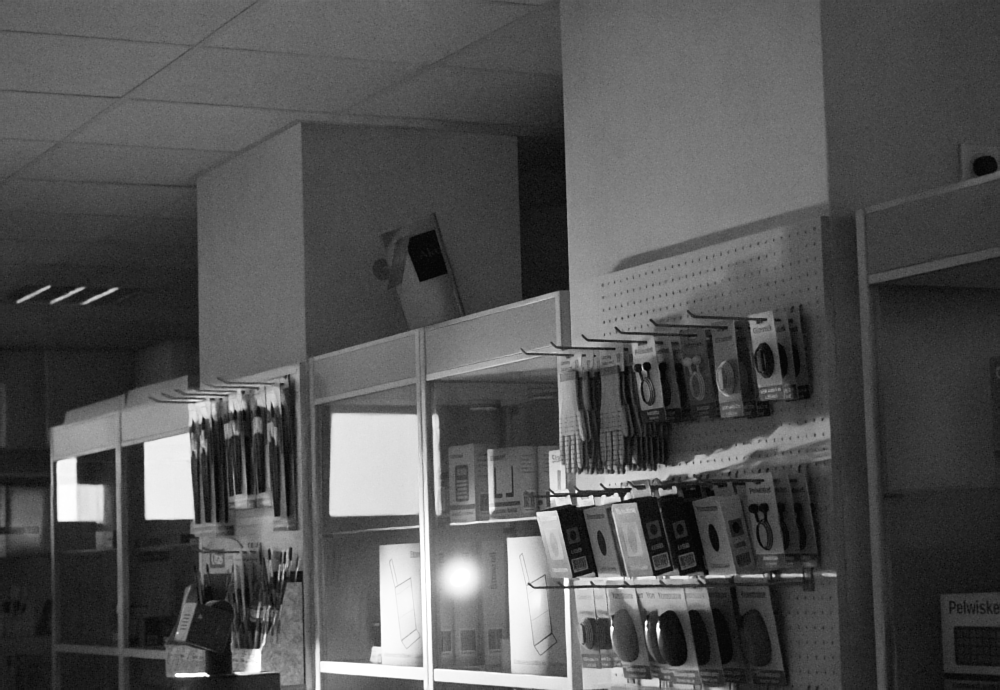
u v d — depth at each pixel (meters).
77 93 5.590
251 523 6.249
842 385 3.719
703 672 3.938
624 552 3.894
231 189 6.509
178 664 6.419
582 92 4.549
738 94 4.009
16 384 11.612
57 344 11.496
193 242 8.131
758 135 3.947
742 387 3.856
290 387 5.988
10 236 7.857
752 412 3.852
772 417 3.856
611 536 4.135
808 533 3.726
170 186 6.944
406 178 6.129
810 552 3.727
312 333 5.957
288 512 5.942
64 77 5.407
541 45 5.220
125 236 7.938
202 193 6.750
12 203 7.174
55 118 5.877
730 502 3.786
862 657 3.680
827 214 3.749
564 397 4.299
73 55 5.180
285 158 6.107
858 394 3.731
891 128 3.820
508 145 6.283
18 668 9.459
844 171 3.766
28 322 10.480
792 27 3.855
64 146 6.260
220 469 6.379
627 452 4.140
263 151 6.267
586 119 4.531
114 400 7.751
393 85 5.592
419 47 5.202
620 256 4.393
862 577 3.697
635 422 4.146
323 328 5.973
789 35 3.863
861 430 3.727
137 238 7.993
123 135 6.129
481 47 5.221
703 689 4.047
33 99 5.640
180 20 4.885
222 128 6.075
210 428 6.371
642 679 4.248
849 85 3.789
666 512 3.843
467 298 6.175
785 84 3.872
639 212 4.328
